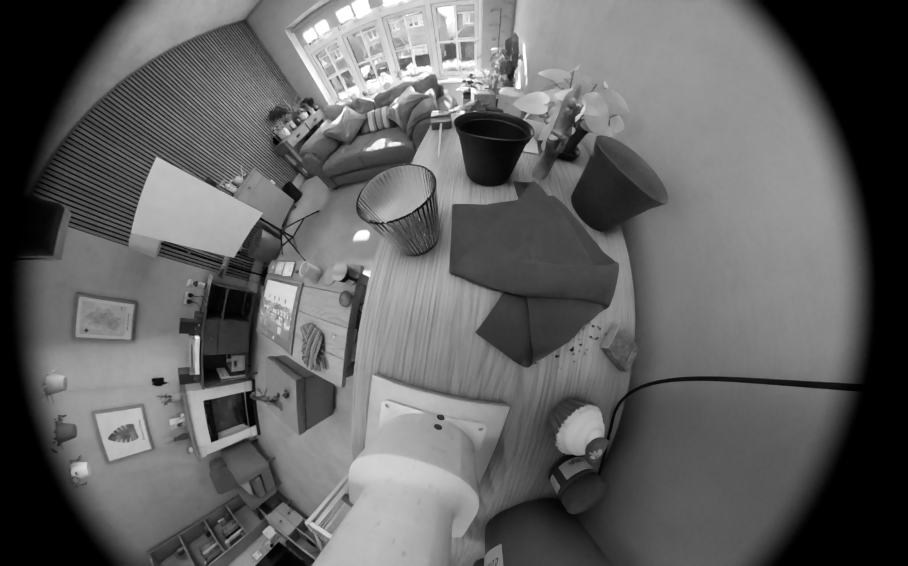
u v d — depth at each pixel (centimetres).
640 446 6.8
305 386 69.3
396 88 74.4
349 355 67.0
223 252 51.4
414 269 19.8
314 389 76.1
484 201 20.8
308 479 78.0
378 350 18.2
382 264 20.5
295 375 67.5
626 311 14.9
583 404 11.2
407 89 72.8
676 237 8.0
